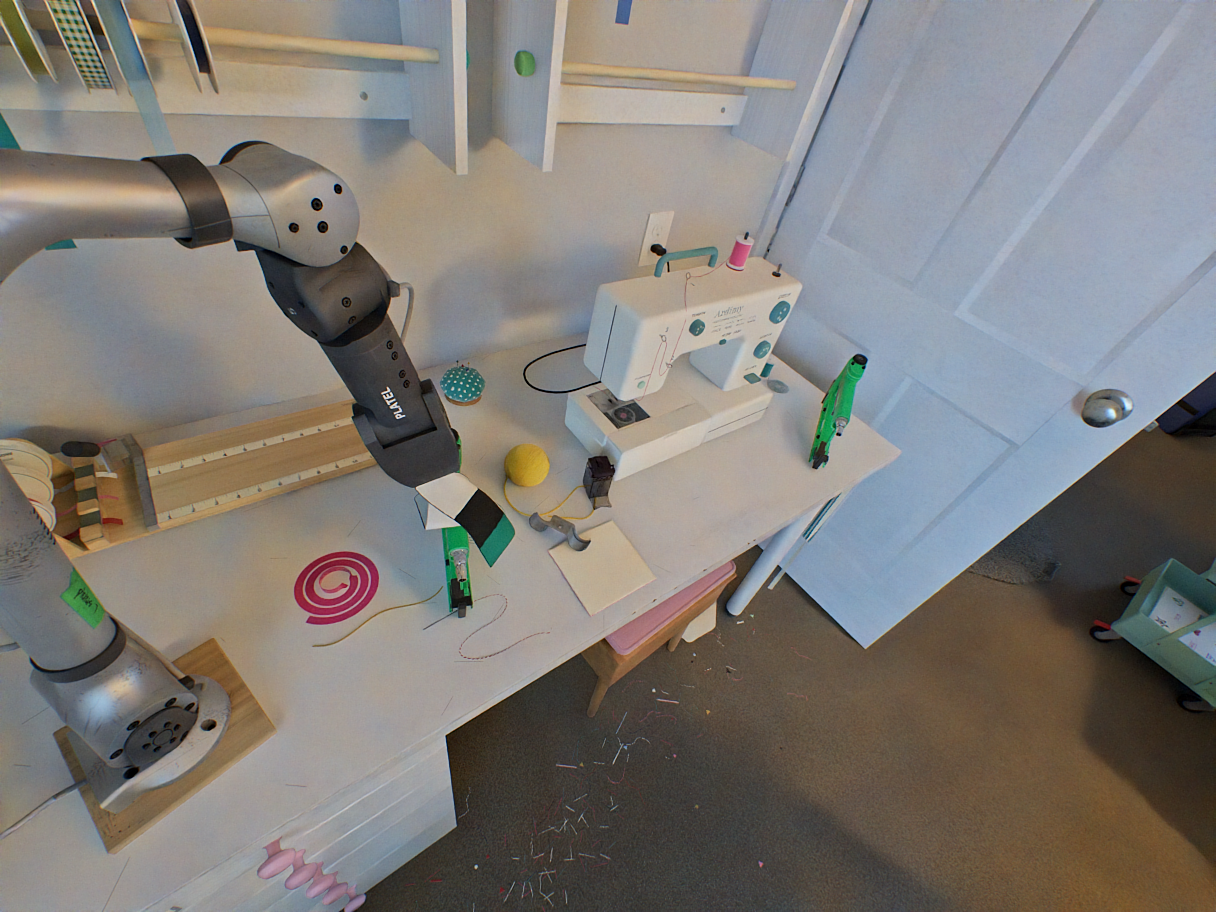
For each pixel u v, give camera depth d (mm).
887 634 1664
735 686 1454
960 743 1458
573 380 1058
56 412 702
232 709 546
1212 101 764
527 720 1297
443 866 1077
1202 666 1579
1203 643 1708
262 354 807
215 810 497
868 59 1070
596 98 830
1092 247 910
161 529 673
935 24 976
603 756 1272
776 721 1407
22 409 678
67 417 713
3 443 619
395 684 602
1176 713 1655
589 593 724
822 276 1300
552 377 1053
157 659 462
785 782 1306
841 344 1329
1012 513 1148
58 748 509
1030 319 1010
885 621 1504
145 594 622
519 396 994
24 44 408
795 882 1167
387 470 556
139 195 284
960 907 1191
